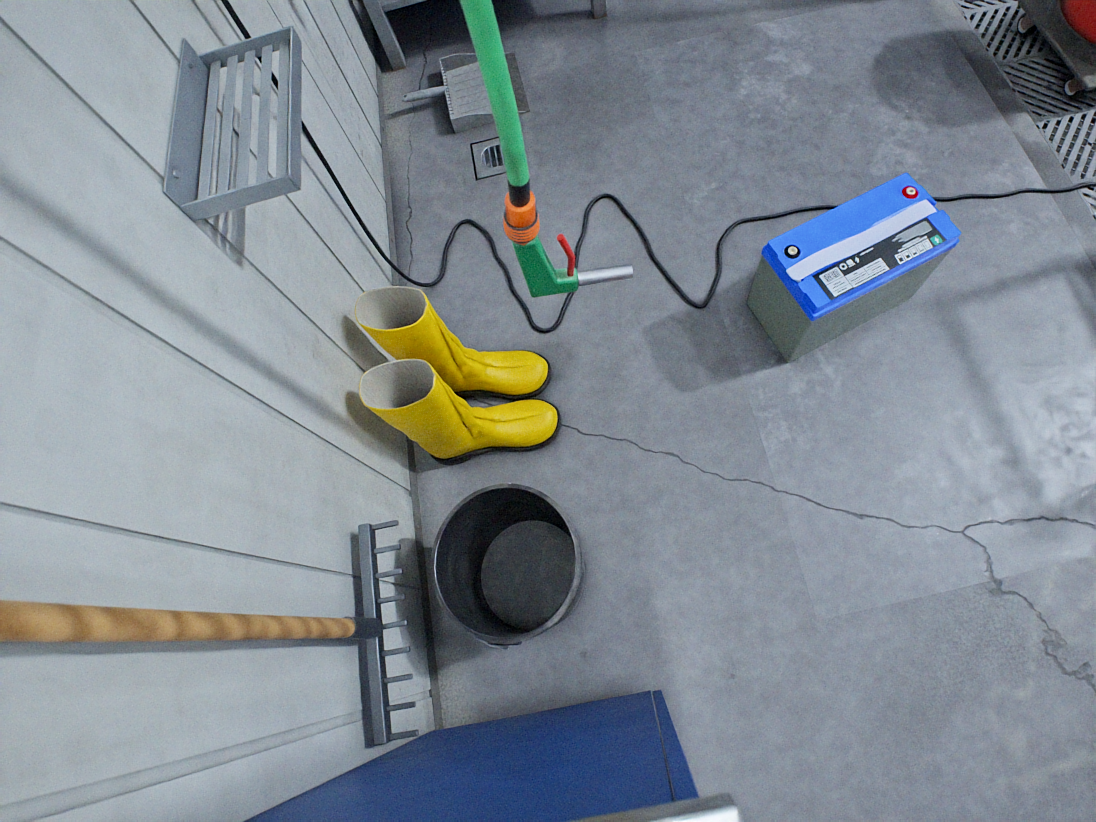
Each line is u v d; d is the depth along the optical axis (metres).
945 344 1.243
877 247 1.082
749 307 1.330
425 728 1.037
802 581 1.125
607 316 1.373
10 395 0.405
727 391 1.273
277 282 0.852
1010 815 0.949
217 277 0.701
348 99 1.376
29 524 0.400
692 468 1.228
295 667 0.690
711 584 1.146
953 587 1.083
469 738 0.853
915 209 1.093
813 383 1.254
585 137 1.563
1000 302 1.258
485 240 1.491
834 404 1.232
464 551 1.098
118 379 0.513
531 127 1.600
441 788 0.540
